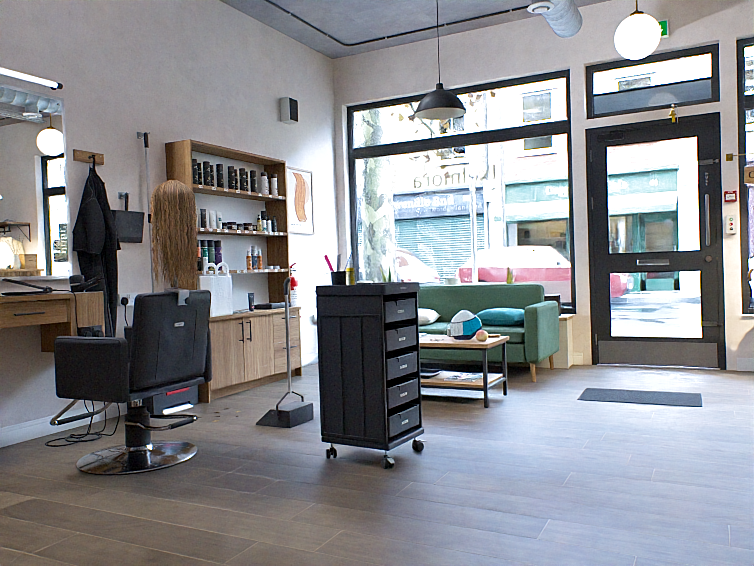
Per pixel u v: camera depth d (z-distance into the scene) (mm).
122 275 4499
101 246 4168
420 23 6109
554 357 5794
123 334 4495
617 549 2126
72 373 3142
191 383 3403
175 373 3272
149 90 4755
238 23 5668
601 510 2459
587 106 5950
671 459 3057
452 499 2621
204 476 3032
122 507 2668
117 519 2539
